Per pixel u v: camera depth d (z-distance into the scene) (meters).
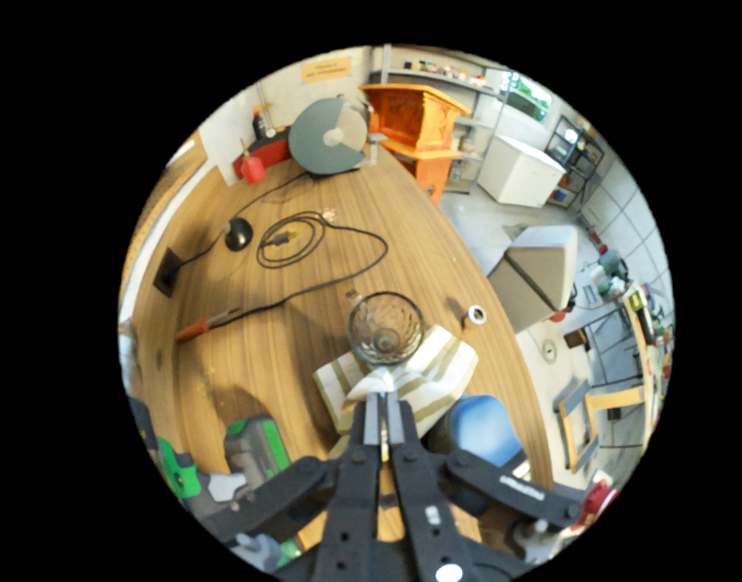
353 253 0.294
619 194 1.149
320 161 0.287
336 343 0.240
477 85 0.562
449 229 0.331
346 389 0.215
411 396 0.191
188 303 0.241
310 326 0.246
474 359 0.228
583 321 1.370
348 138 0.266
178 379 0.186
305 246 0.289
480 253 1.507
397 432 0.068
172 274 0.192
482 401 0.129
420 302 0.269
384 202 0.351
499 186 1.695
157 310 0.164
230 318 0.240
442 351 0.236
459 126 1.270
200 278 0.264
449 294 0.277
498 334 0.260
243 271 0.273
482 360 0.244
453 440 0.124
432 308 0.267
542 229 0.663
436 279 0.285
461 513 0.163
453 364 0.222
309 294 0.263
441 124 0.630
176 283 0.228
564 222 2.094
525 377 0.238
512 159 1.297
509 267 0.729
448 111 0.552
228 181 0.453
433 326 0.248
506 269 0.750
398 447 0.060
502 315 0.272
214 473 0.074
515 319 0.884
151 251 0.139
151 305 0.145
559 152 1.272
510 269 0.731
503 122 1.145
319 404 0.211
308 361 0.229
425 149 0.760
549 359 1.192
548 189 1.641
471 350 0.235
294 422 0.199
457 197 1.829
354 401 0.117
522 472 0.095
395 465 0.053
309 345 0.236
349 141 0.274
